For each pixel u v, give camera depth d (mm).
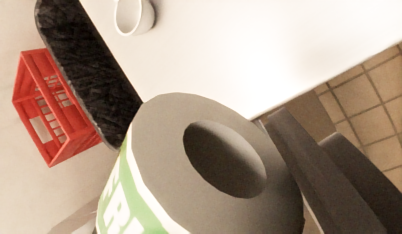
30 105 892
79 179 949
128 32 226
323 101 949
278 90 185
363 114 874
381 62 772
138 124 51
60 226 607
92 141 910
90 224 404
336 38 148
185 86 237
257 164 65
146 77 263
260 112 202
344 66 152
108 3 254
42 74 657
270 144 73
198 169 82
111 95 700
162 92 258
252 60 188
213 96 222
